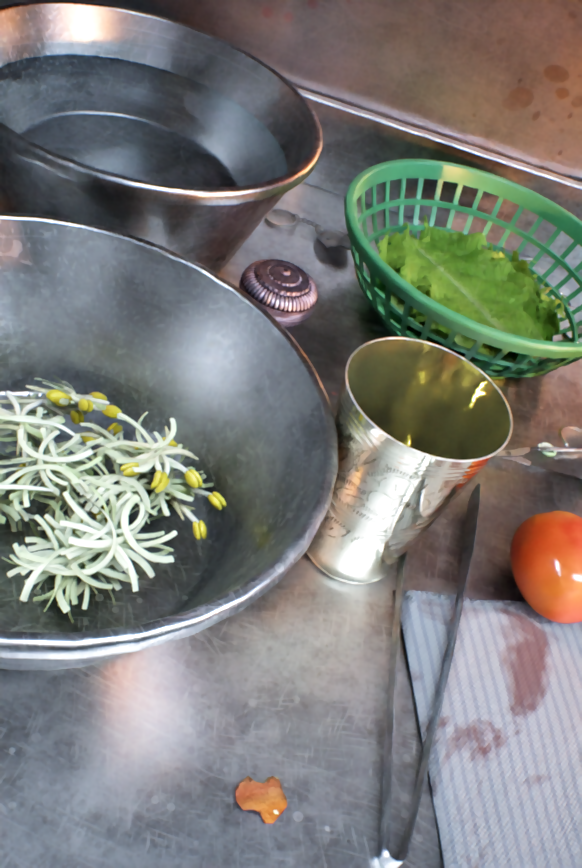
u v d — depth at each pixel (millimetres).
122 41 717
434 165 764
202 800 413
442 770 456
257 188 575
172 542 506
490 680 499
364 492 458
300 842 412
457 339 688
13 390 548
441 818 437
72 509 470
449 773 456
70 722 421
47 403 503
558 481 640
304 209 802
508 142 795
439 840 432
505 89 763
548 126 780
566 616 515
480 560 566
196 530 476
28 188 578
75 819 392
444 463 424
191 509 487
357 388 490
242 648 474
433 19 730
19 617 448
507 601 545
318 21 743
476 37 736
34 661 388
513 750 473
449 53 748
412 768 454
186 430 543
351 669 484
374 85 775
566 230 770
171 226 583
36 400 521
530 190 778
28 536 482
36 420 481
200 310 521
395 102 783
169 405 546
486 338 614
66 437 537
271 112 707
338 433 457
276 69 776
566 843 446
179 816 406
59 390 497
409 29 738
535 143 793
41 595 460
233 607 365
